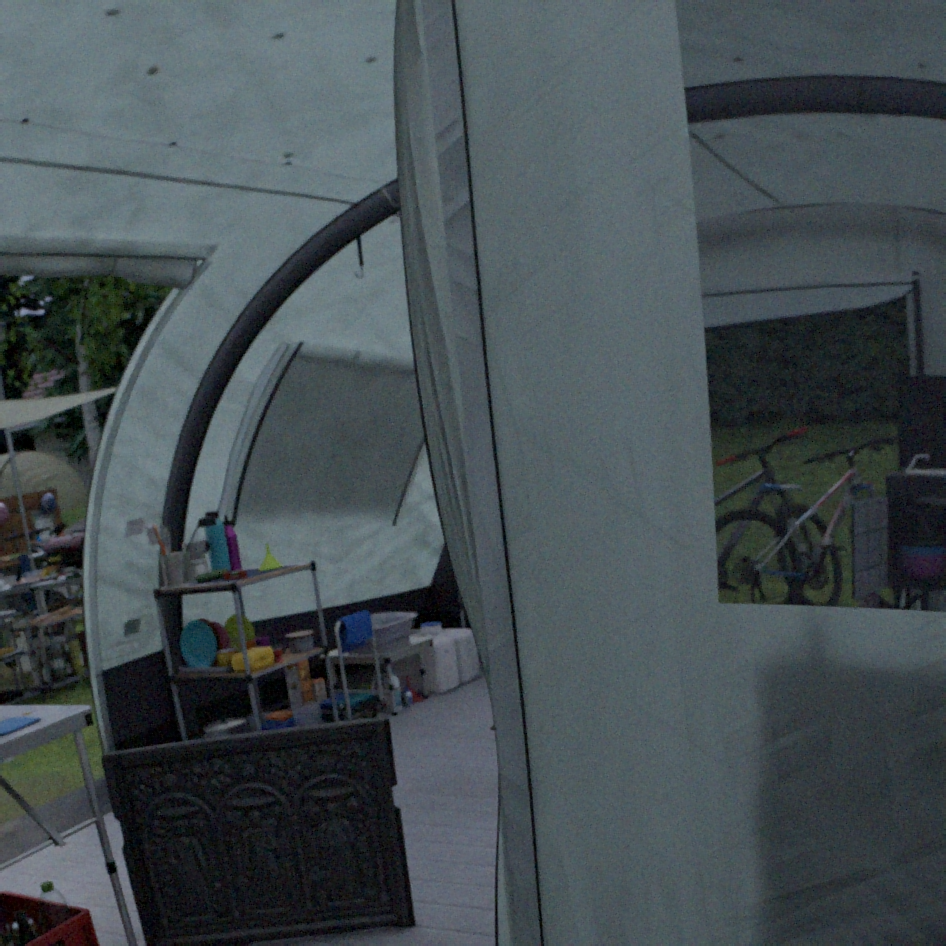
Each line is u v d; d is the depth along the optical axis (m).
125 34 1.601
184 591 3.691
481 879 2.851
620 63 0.709
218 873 2.503
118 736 4.296
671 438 0.854
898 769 0.891
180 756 2.353
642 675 0.975
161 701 4.491
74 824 3.695
